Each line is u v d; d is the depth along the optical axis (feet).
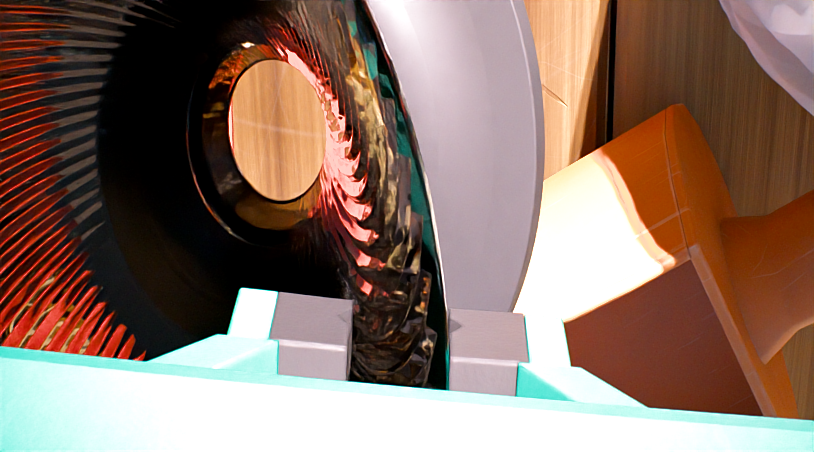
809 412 1.798
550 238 1.485
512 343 0.677
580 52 1.614
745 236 1.525
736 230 1.534
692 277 1.706
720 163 1.664
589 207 1.479
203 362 0.626
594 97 1.635
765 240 1.518
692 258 1.413
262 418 0.517
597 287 1.438
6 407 0.507
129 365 0.545
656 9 1.592
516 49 0.865
